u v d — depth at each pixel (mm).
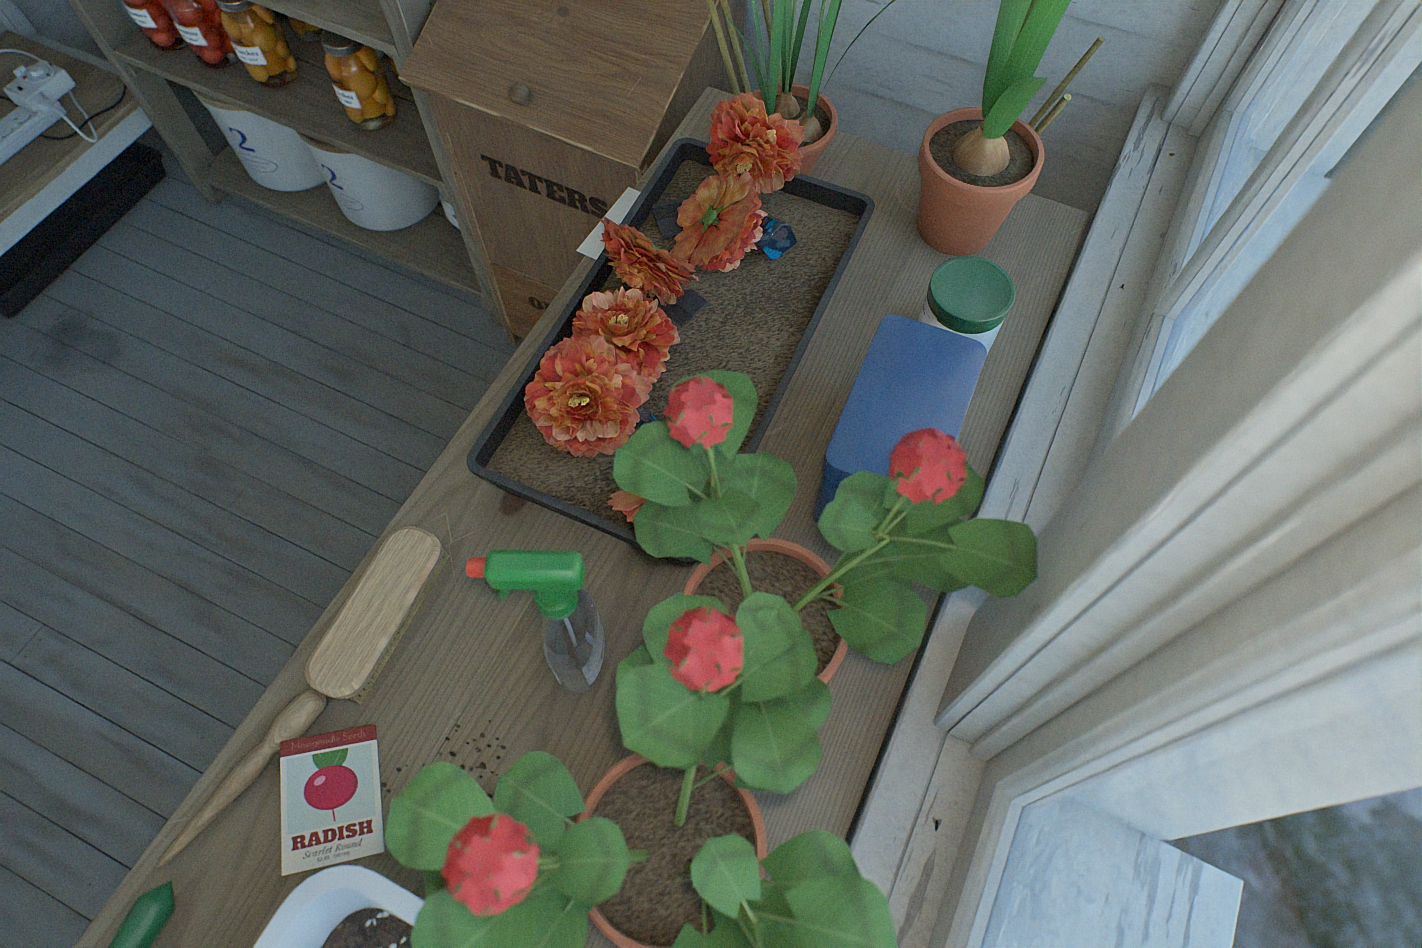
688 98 1361
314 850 790
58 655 1668
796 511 962
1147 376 929
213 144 2294
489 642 894
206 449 1873
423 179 1680
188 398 1933
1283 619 382
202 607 1710
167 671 1652
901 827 793
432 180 1668
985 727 773
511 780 640
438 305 2053
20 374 1962
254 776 822
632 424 936
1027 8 930
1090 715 580
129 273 2095
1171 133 1204
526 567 673
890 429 854
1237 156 1017
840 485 719
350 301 2058
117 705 1624
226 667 1655
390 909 661
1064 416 995
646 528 717
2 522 1795
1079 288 1081
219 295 2065
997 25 967
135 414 1914
